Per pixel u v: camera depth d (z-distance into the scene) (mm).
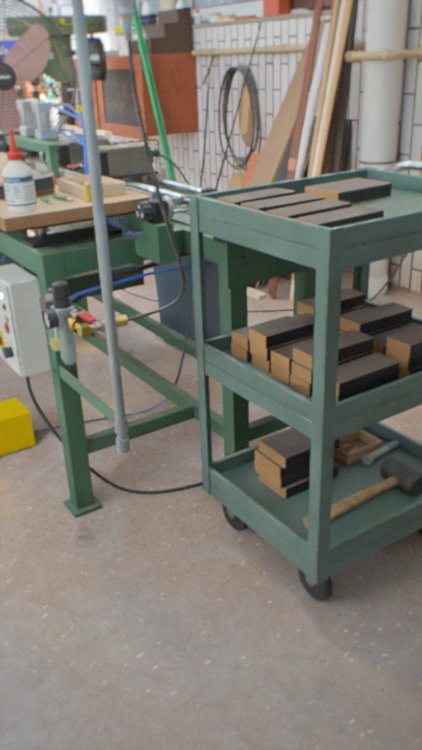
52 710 1279
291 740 1205
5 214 1462
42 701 1298
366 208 1251
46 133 1886
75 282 1869
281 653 1381
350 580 1564
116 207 1556
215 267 2725
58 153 2198
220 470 1688
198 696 1295
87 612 1503
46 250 1575
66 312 1442
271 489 1622
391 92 2960
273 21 3688
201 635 1431
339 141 3222
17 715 1272
